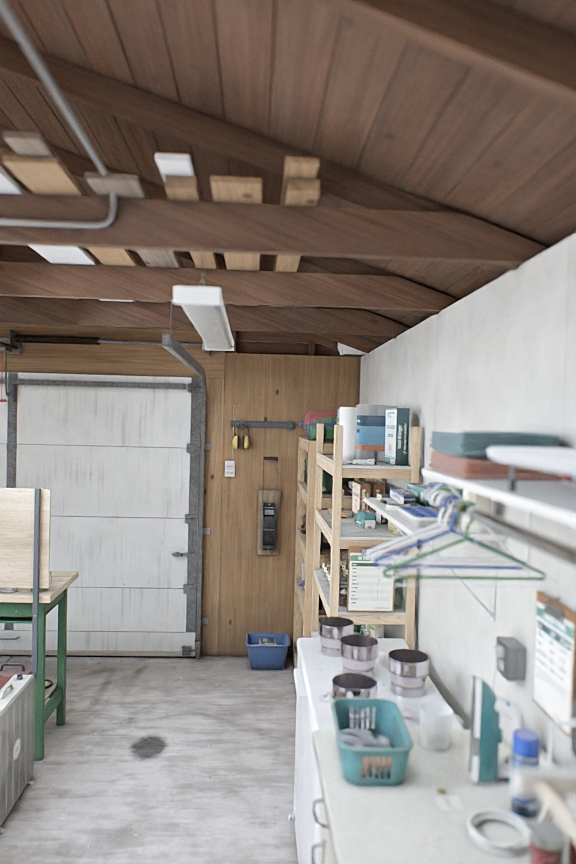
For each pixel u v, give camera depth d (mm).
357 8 1111
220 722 3927
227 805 3083
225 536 5009
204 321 2115
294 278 2819
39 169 1702
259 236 1933
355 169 1967
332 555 3073
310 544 4044
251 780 3303
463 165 1702
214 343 2735
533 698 1808
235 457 4999
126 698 4224
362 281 2835
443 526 1783
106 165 2802
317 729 2096
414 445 3082
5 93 2380
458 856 1416
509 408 2071
